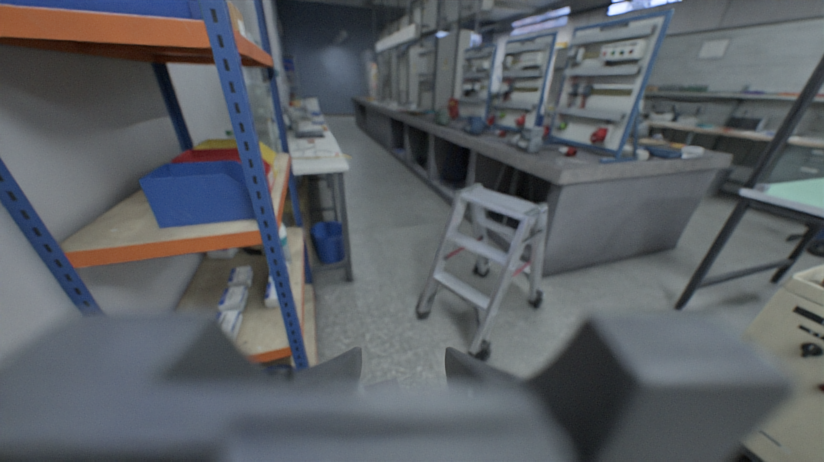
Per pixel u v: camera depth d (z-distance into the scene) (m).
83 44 0.755
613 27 1.782
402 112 4.694
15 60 0.589
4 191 0.519
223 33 0.518
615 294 1.987
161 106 1.153
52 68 0.674
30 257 0.565
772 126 3.648
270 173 0.967
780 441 0.930
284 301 0.819
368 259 2.301
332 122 9.974
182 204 0.688
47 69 0.660
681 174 2.129
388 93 7.872
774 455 0.947
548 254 2.049
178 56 1.157
